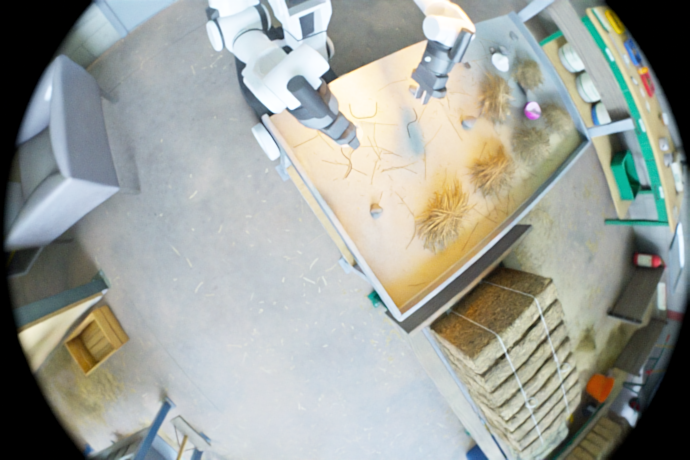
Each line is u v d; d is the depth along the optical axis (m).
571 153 1.076
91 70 1.321
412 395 1.839
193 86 1.505
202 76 1.512
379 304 1.689
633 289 2.188
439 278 0.958
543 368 1.004
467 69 0.959
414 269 0.942
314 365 1.707
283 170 1.576
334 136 0.617
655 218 1.948
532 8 0.872
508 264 1.337
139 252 1.488
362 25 1.679
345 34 1.662
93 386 1.403
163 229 1.515
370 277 0.871
